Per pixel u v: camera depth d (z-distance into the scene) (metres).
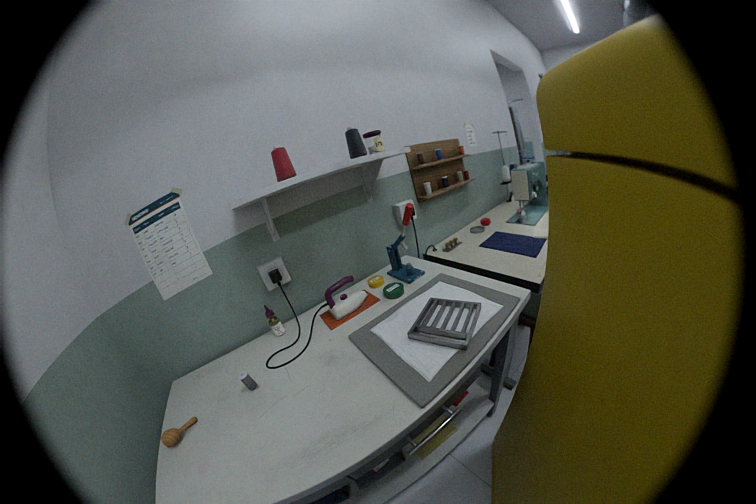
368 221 0.860
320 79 0.634
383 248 0.922
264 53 0.501
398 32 0.734
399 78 0.799
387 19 0.685
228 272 0.618
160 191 0.451
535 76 1.813
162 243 0.482
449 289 0.619
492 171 1.299
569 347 0.221
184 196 0.500
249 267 0.654
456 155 1.058
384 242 0.919
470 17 0.987
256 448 0.298
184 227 0.517
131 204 0.399
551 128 0.198
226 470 0.241
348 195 0.794
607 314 0.140
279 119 0.604
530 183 0.897
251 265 0.656
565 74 0.124
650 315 0.075
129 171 0.372
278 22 0.475
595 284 0.166
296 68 0.578
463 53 0.992
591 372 0.154
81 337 0.237
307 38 0.555
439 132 0.979
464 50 0.994
